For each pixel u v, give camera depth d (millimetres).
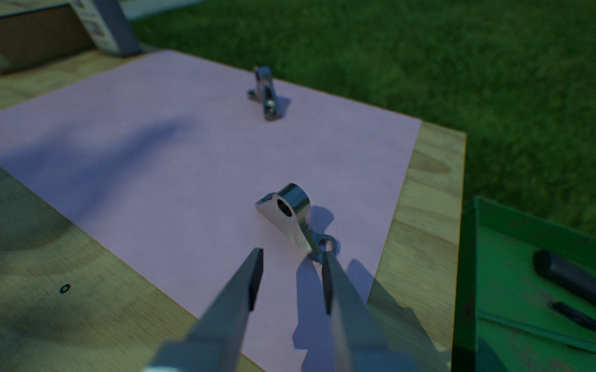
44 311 172
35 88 400
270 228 221
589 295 342
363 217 232
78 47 511
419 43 2765
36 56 458
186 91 400
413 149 306
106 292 182
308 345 160
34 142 301
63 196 243
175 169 273
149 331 165
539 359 307
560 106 1868
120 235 214
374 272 195
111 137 311
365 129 333
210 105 370
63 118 339
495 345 317
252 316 171
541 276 381
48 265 195
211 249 206
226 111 359
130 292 182
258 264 123
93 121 335
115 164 276
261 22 3413
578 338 324
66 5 478
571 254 390
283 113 358
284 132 325
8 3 464
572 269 355
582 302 355
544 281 376
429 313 175
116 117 343
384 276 194
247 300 105
